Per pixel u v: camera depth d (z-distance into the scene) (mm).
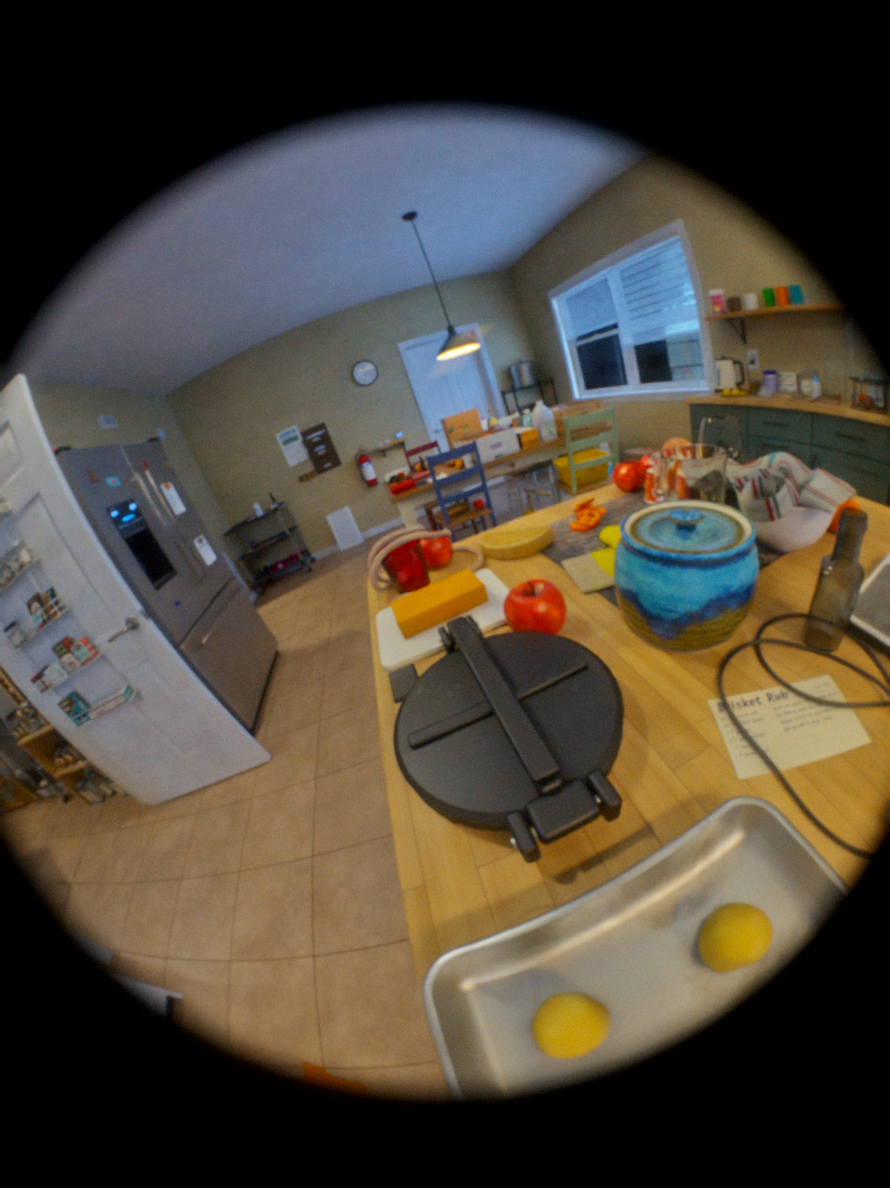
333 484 3986
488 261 2828
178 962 703
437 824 237
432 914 180
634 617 299
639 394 2500
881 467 750
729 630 250
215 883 1013
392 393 3651
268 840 1164
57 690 1030
